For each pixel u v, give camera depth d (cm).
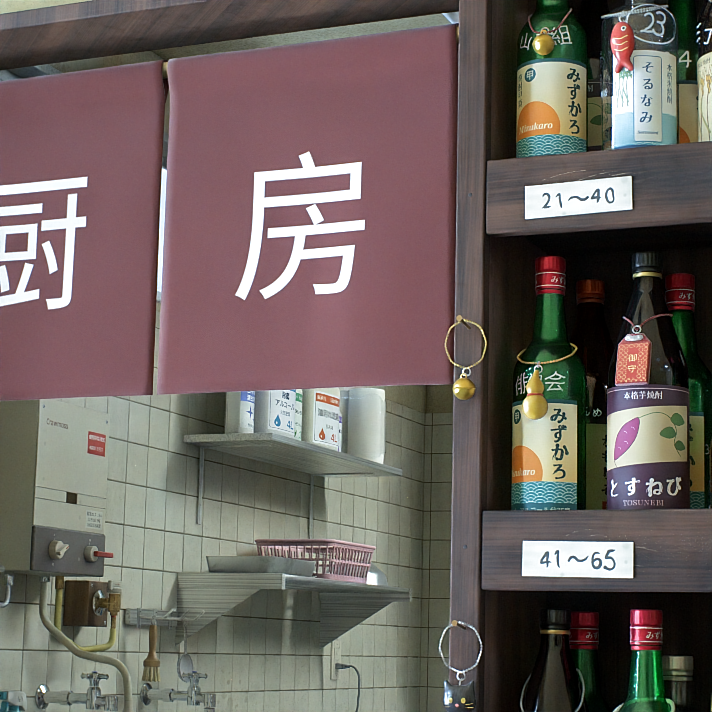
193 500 455.4
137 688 424.6
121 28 233.3
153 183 227.6
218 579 440.5
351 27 424.3
